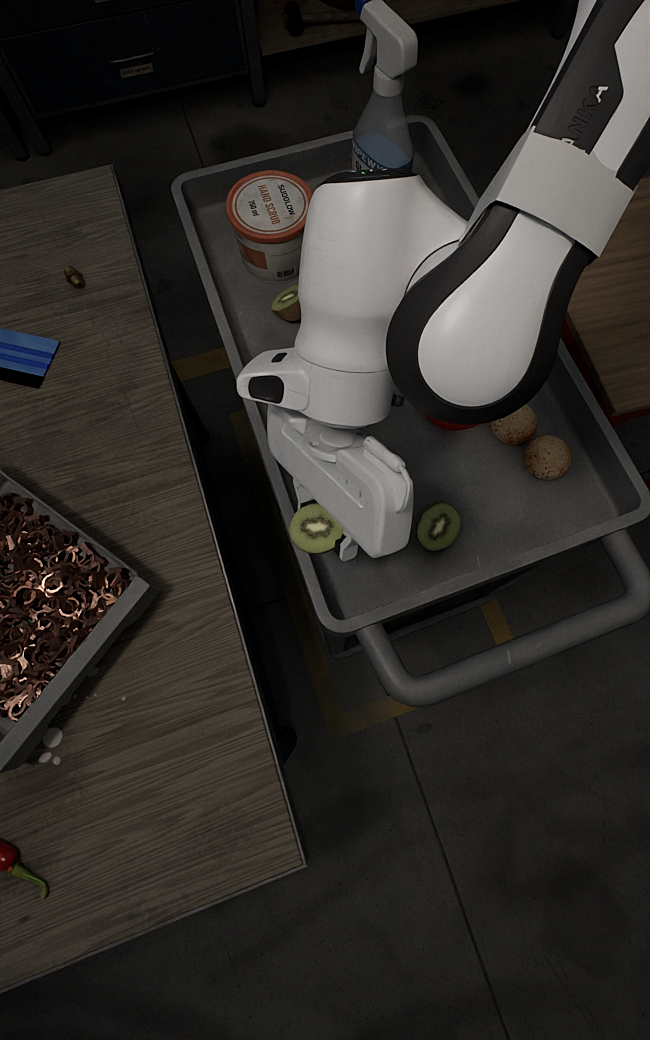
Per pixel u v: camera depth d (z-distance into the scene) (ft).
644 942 3.892
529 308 0.953
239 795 1.840
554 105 0.847
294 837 1.803
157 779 1.852
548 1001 3.770
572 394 2.293
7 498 2.130
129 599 1.841
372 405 1.415
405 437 2.353
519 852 4.065
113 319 2.468
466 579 1.966
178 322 5.580
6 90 5.605
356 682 4.446
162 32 5.610
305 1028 3.700
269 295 2.590
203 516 2.165
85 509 2.167
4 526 2.074
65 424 2.290
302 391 1.405
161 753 1.879
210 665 1.978
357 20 6.259
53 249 2.595
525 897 3.971
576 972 3.827
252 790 1.846
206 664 1.979
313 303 1.285
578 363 2.563
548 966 3.836
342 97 6.716
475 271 0.948
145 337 2.439
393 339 1.061
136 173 6.247
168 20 5.535
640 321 2.523
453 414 1.087
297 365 1.415
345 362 1.329
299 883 3.977
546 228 0.906
